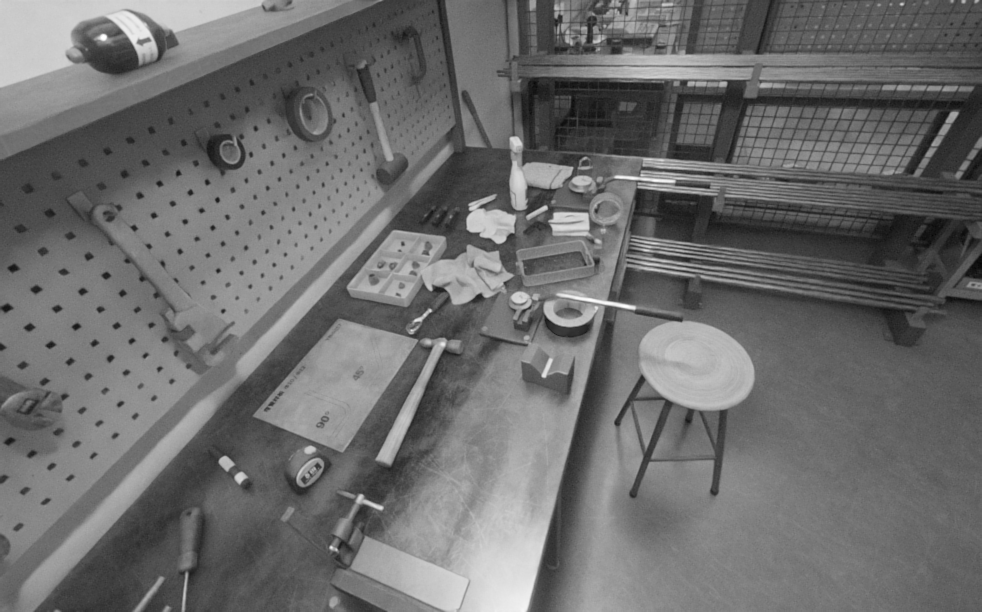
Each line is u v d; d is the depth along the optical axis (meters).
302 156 1.014
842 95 1.878
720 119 2.001
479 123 1.885
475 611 0.641
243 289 0.925
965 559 1.299
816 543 1.366
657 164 2.036
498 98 2.209
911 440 1.570
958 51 1.751
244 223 0.901
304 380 0.986
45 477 0.656
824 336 1.940
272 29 0.662
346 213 1.192
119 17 0.522
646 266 2.176
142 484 0.849
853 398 1.710
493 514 0.738
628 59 1.786
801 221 2.556
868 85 1.821
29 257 0.597
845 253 2.320
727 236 2.520
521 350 0.993
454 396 0.920
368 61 1.171
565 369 0.861
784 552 1.356
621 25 2.650
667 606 1.286
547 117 2.213
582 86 2.293
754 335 1.981
